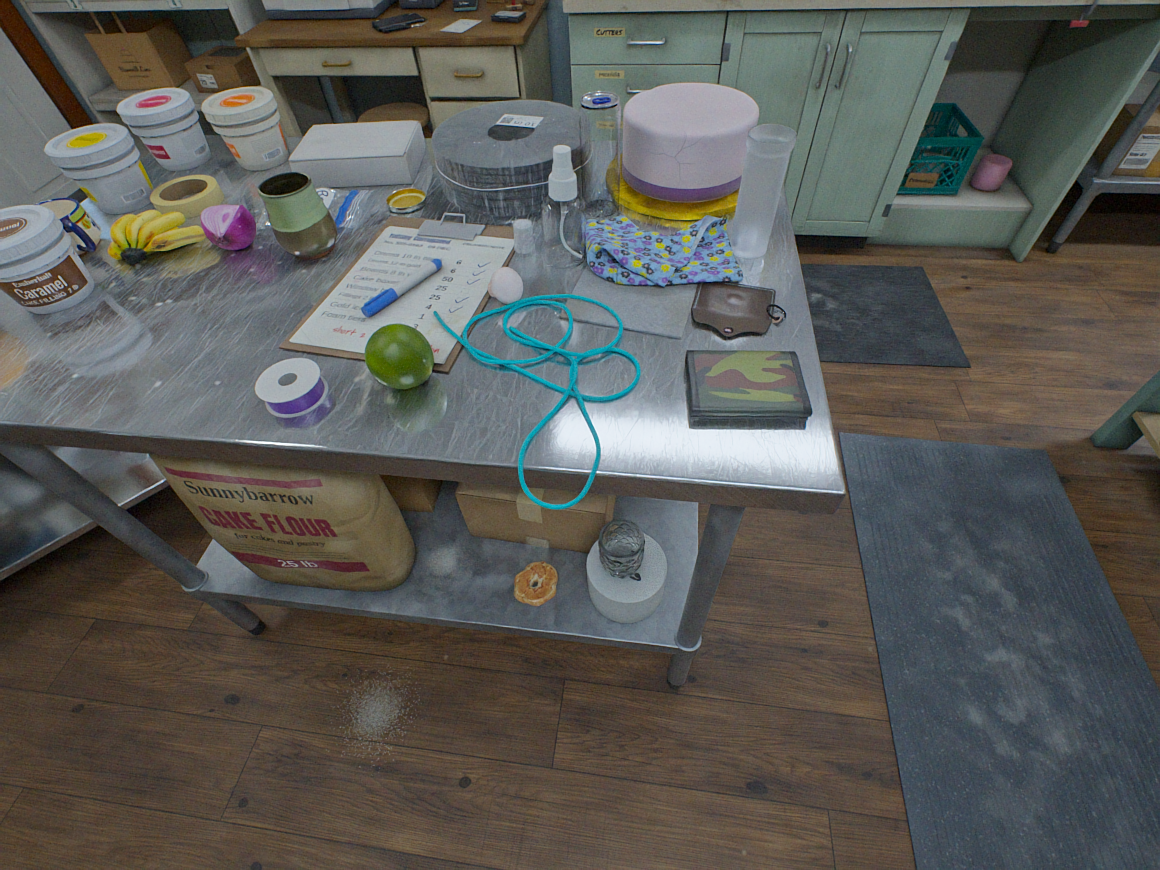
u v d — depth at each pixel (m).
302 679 1.316
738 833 1.093
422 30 1.999
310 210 0.773
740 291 0.716
